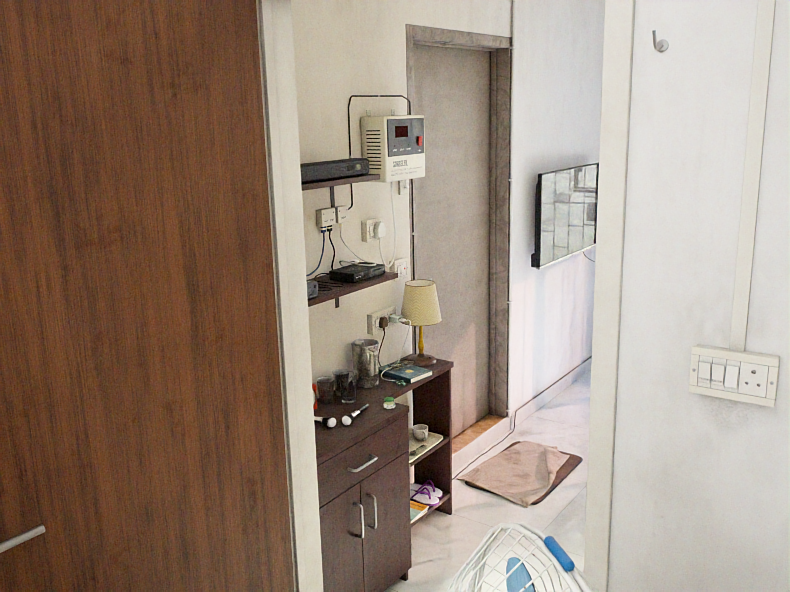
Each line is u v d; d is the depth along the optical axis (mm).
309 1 2580
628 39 1320
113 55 1515
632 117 1357
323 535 2438
